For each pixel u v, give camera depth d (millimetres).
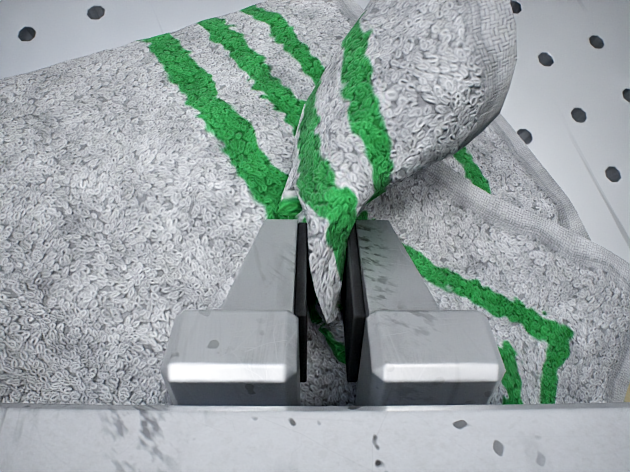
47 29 159
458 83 83
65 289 109
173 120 122
